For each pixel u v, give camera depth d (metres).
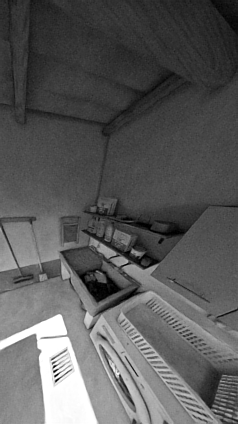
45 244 1.438
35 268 1.624
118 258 1.257
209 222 0.392
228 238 0.362
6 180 0.876
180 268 0.504
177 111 0.582
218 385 0.487
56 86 0.544
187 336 0.635
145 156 0.769
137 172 0.844
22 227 1.164
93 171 1.143
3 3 0.304
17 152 0.809
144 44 0.297
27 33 0.317
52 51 0.401
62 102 0.673
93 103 0.669
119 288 1.230
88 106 0.729
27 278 1.610
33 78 0.500
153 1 0.241
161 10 0.253
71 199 1.221
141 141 0.771
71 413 0.751
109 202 1.007
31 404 0.774
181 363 0.557
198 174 0.564
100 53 0.433
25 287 1.725
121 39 0.283
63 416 0.739
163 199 0.728
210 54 0.349
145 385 0.504
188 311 0.741
